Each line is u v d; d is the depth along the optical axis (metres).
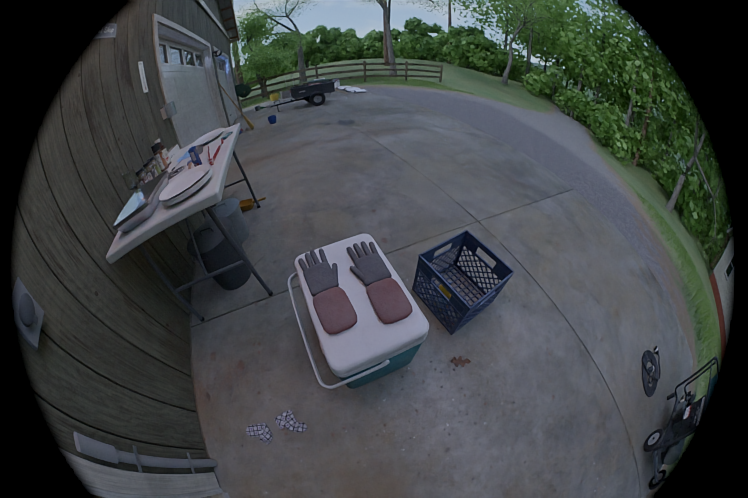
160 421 0.471
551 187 2.021
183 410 0.656
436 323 1.086
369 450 0.723
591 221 1.656
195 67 1.706
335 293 0.725
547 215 1.660
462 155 2.358
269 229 1.567
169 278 0.979
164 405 0.550
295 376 0.928
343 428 0.785
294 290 1.228
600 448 0.471
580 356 0.868
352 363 0.606
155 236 0.904
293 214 1.664
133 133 0.619
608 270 1.238
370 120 3.308
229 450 0.662
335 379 0.925
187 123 1.691
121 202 0.589
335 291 0.730
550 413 0.717
